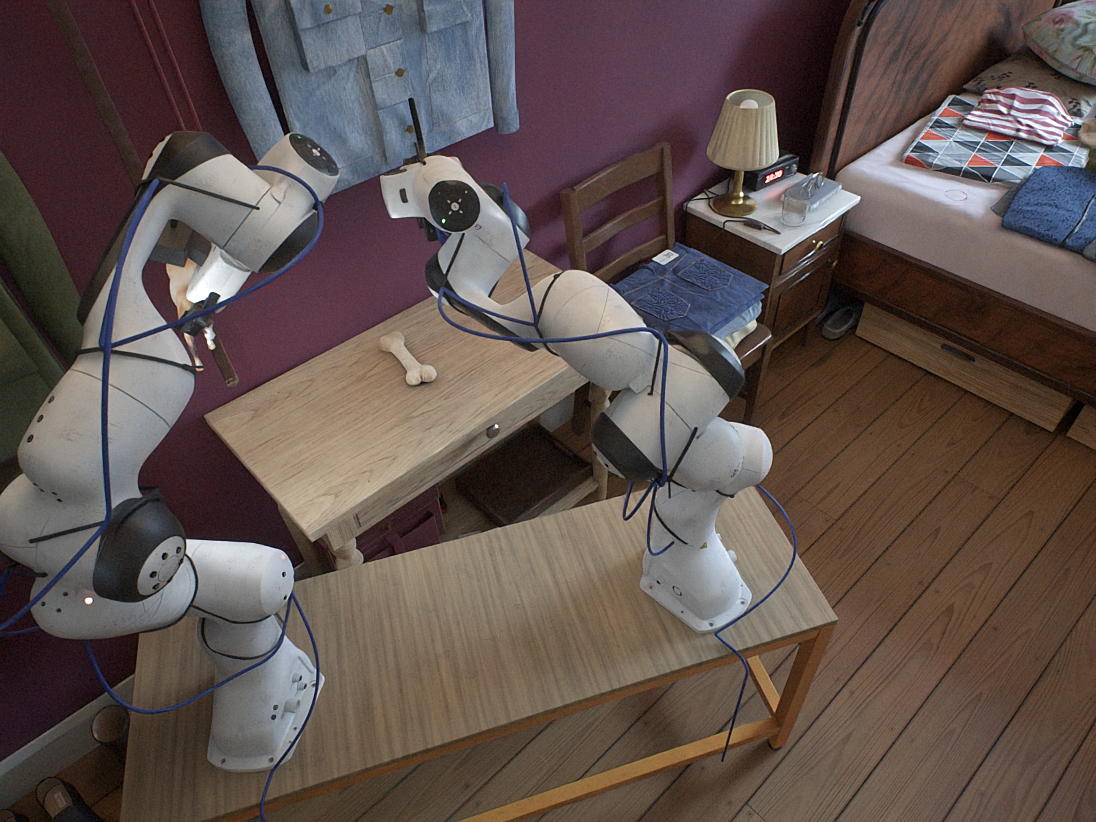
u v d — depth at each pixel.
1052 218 2.256
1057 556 2.221
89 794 1.834
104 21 1.187
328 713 1.341
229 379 1.572
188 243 1.036
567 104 1.929
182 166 0.846
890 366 2.811
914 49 2.598
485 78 1.620
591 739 1.885
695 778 1.815
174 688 1.383
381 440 1.567
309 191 0.923
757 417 2.646
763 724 1.763
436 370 1.715
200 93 1.329
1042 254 2.252
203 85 1.326
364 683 1.377
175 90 1.300
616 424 0.955
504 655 1.407
